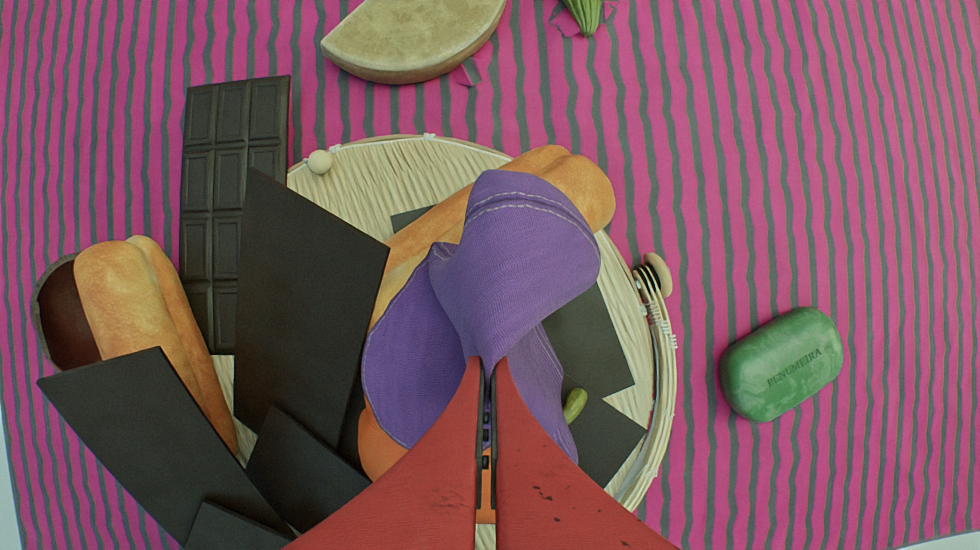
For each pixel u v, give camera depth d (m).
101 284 0.236
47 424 0.335
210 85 0.310
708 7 0.341
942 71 0.339
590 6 0.320
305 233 0.213
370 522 0.085
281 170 0.308
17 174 0.340
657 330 0.311
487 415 0.132
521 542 0.081
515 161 0.270
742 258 0.336
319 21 0.341
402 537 0.081
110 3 0.342
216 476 0.250
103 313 0.236
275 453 0.280
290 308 0.237
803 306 0.319
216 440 0.237
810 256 0.336
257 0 0.342
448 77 0.338
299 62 0.340
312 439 0.268
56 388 0.201
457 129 0.338
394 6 0.310
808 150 0.338
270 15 0.341
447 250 0.209
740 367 0.307
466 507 0.090
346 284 0.215
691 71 0.339
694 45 0.340
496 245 0.161
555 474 0.099
